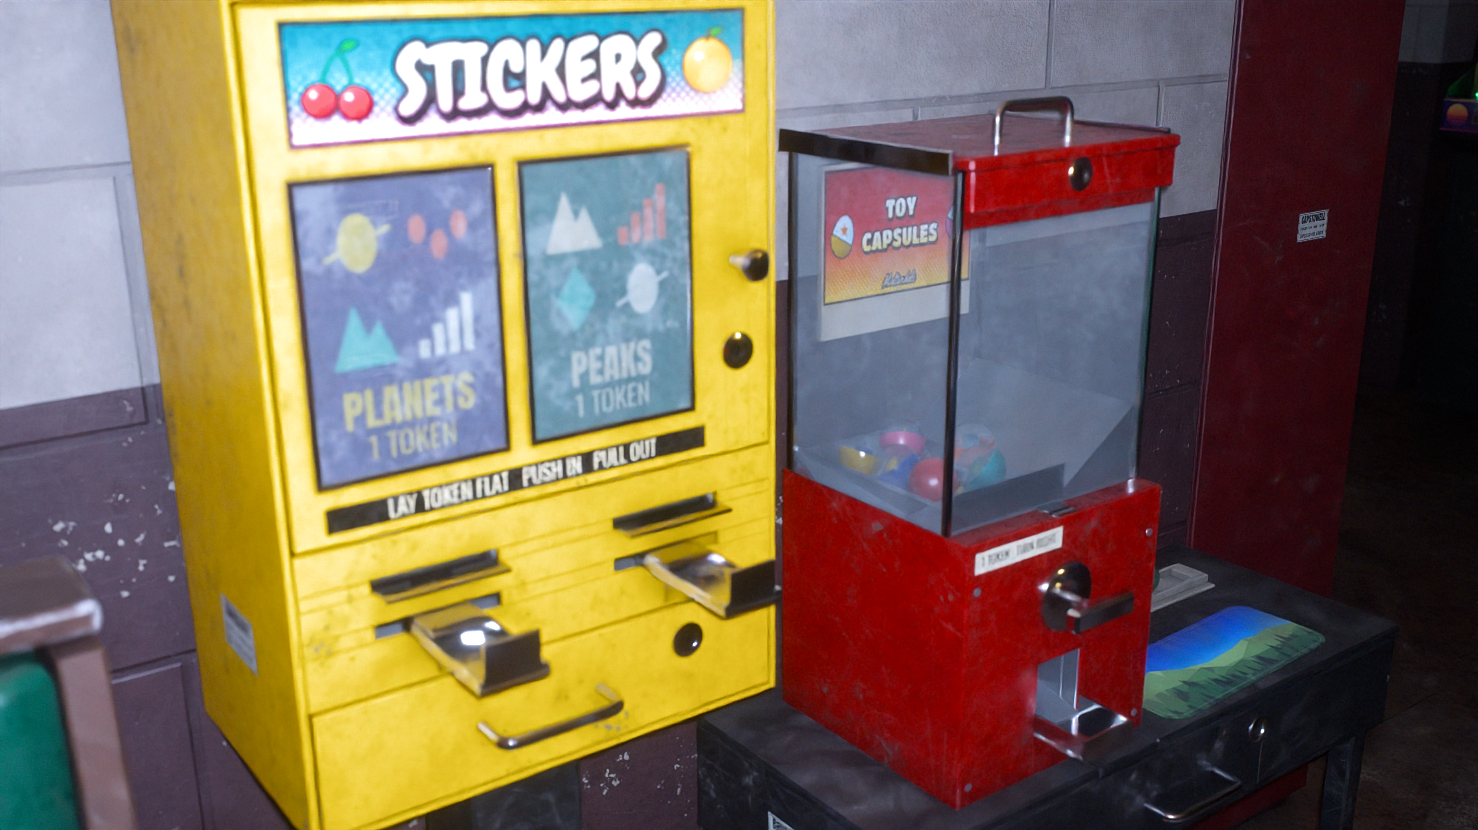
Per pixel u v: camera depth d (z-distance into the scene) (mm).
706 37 1020
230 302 917
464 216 943
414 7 890
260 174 860
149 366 1135
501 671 916
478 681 910
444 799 1049
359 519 951
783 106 1437
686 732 1564
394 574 980
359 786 1001
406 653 1000
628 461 1069
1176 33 1760
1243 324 2007
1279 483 2160
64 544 1129
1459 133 4214
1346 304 2150
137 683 1191
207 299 958
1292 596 1763
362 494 949
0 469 1088
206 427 1020
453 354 963
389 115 897
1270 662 1595
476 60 922
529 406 1004
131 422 1137
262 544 960
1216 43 1810
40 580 775
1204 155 1850
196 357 1007
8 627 729
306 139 870
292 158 868
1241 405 2052
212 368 979
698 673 1161
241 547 1003
